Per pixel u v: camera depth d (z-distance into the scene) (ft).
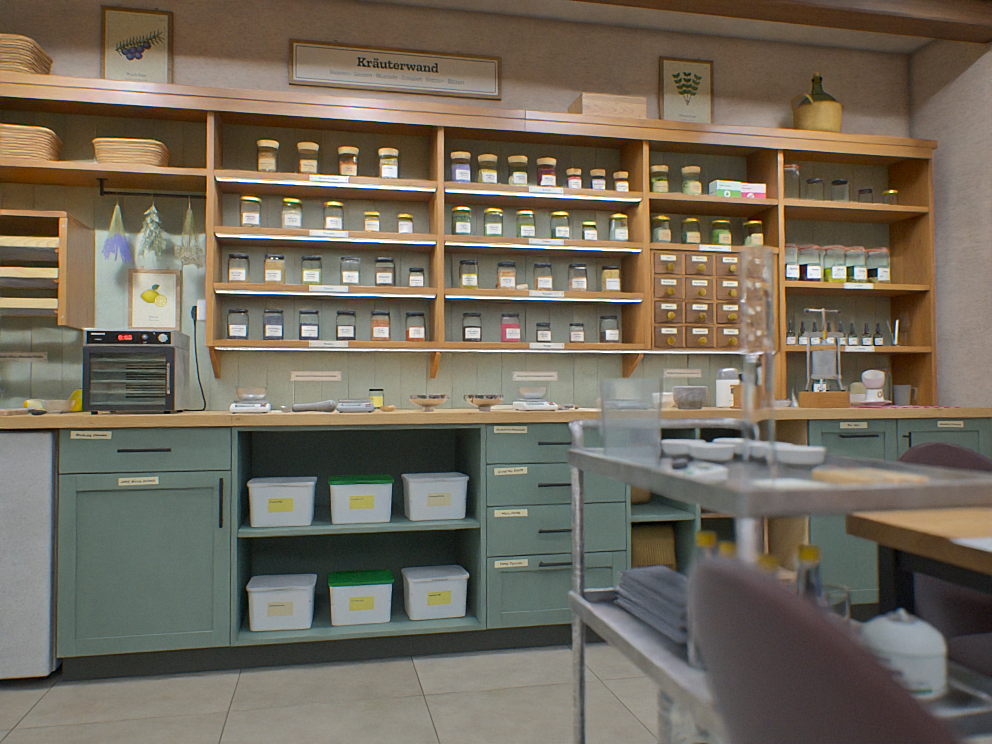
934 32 11.329
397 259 11.324
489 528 9.535
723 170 12.434
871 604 10.846
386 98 11.405
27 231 10.124
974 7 11.051
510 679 8.741
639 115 11.364
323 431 11.026
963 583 4.131
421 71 11.474
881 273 12.137
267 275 10.233
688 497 3.412
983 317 11.739
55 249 9.314
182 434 8.840
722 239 11.597
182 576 8.821
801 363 12.620
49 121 10.421
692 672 3.818
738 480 3.932
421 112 10.462
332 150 11.177
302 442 10.962
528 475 9.655
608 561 9.836
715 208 11.860
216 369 10.482
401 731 7.415
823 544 10.493
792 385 12.575
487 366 11.553
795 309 12.626
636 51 12.235
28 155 9.647
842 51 12.994
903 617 3.630
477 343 10.641
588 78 12.058
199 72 10.877
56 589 8.764
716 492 3.169
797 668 1.611
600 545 9.820
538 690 8.420
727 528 12.256
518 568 9.596
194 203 10.770
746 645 1.788
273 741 7.211
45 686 8.579
